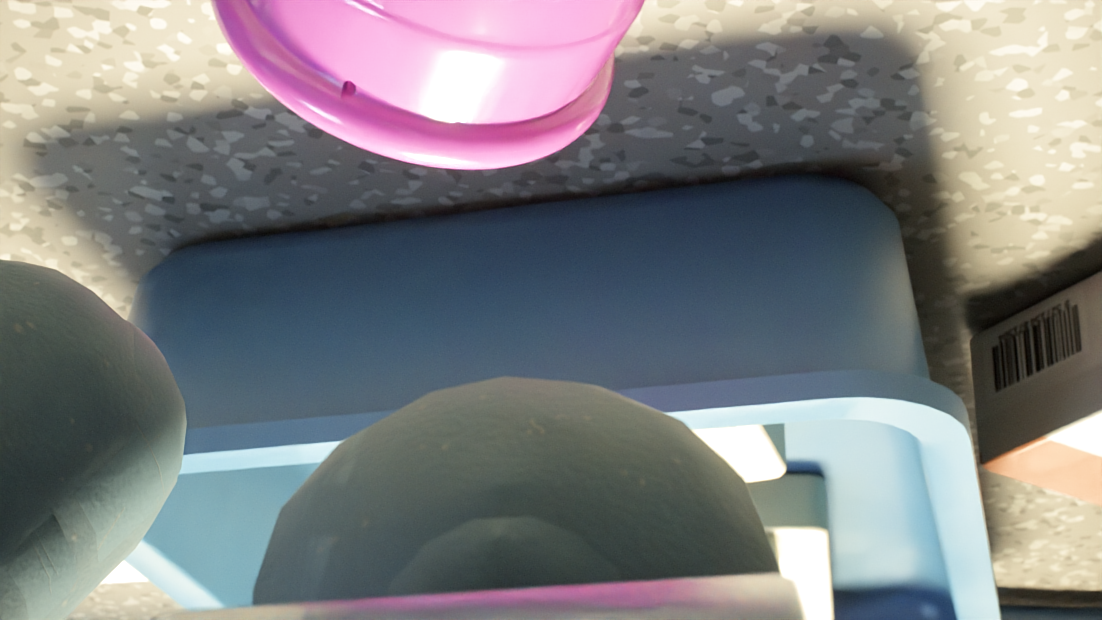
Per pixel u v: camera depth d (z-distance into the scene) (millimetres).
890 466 360
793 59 252
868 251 264
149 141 274
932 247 295
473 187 283
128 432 107
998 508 388
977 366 315
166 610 458
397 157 188
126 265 307
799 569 376
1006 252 296
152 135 272
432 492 68
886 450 354
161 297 290
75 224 295
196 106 266
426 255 281
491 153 190
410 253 282
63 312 107
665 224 272
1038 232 290
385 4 177
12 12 247
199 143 274
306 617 51
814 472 364
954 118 263
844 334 255
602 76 201
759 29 246
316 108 186
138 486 108
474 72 182
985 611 317
